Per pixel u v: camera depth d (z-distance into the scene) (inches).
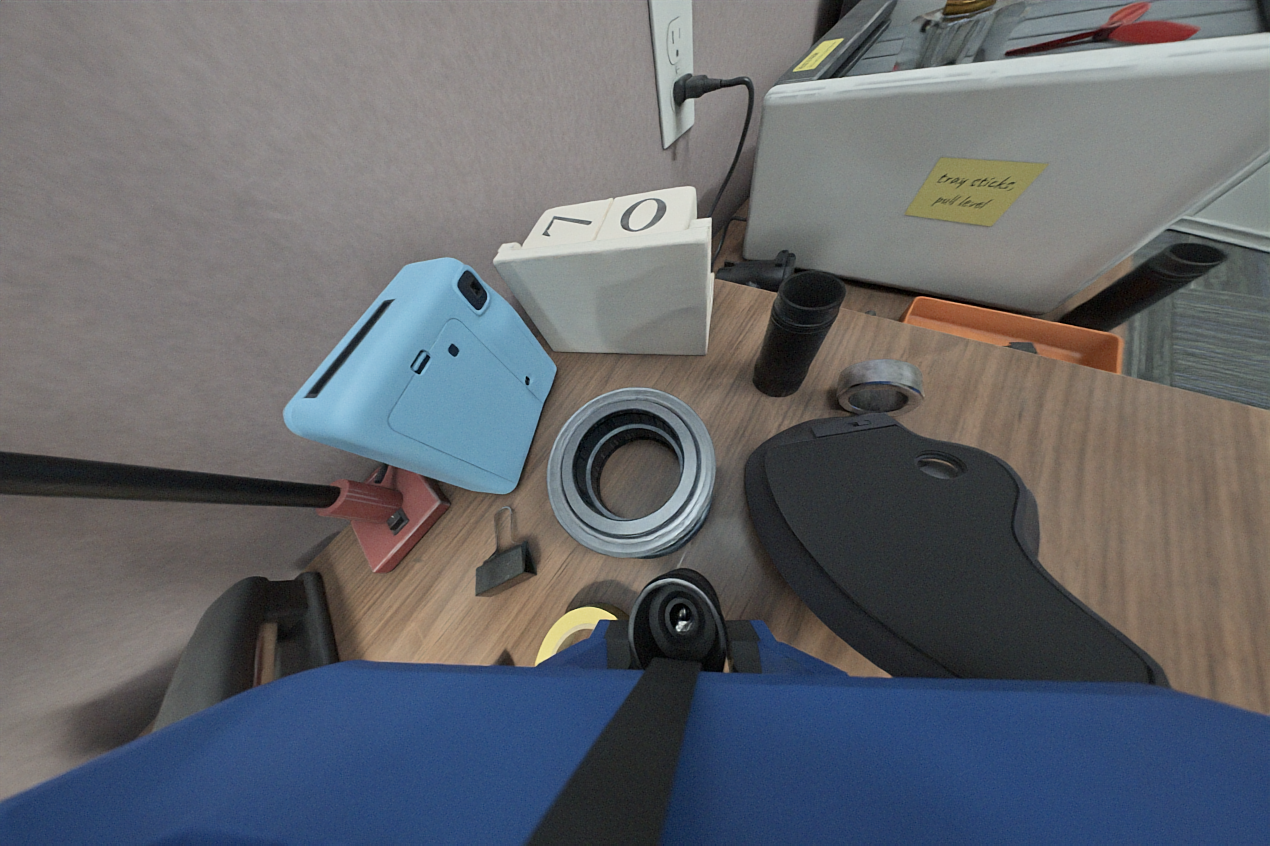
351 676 2.61
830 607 3.98
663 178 14.32
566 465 6.10
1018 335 11.22
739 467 7.05
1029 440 5.90
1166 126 7.13
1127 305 9.71
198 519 6.85
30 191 4.08
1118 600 4.53
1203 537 4.64
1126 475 5.26
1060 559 4.92
